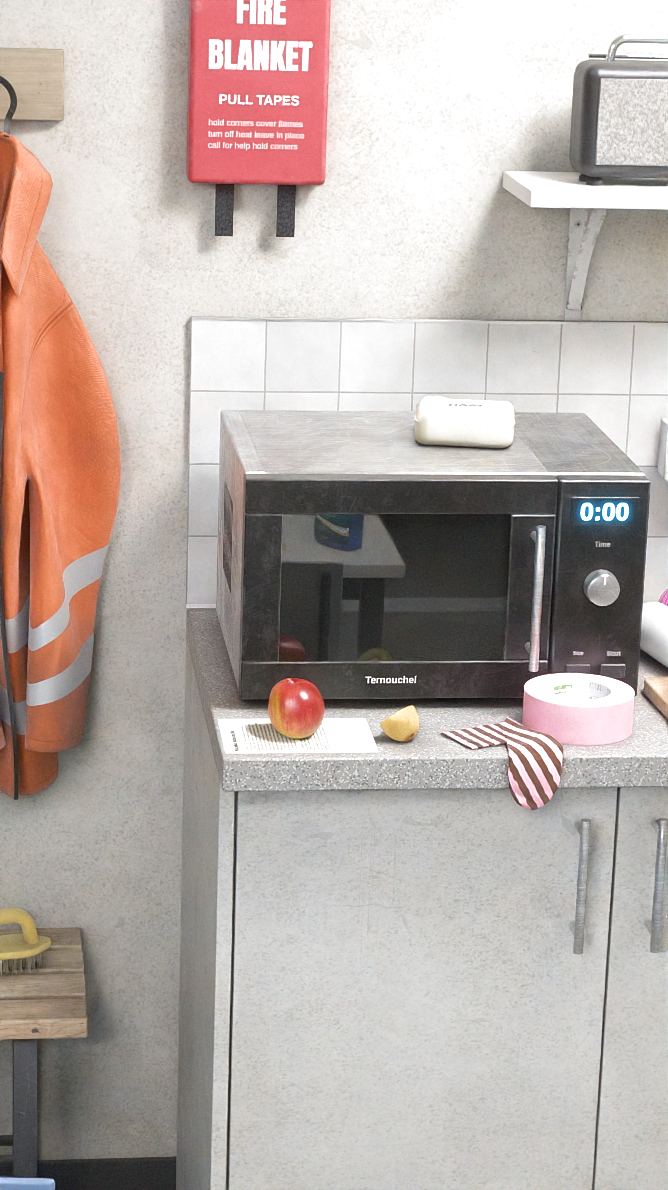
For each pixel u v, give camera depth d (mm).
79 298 3567
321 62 3481
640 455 3712
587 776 3153
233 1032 3230
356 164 3564
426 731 3213
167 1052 3877
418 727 3169
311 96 3491
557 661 3295
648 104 3428
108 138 3515
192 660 3571
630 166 3449
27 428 3476
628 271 3648
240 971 3210
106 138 3515
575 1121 3318
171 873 3803
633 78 3418
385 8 3514
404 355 3633
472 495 3225
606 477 3254
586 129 3432
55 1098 3875
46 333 3476
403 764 3121
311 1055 3251
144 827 3780
